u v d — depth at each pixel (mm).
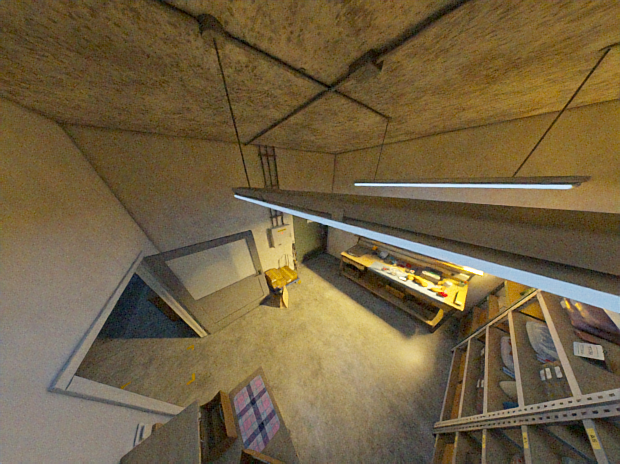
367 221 211
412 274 2135
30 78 576
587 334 768
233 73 590
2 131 618
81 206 847
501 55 549
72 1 342
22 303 447
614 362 667
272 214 2401
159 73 575
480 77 673
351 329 2048
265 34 436
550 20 427
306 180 2559
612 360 674
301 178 2472
